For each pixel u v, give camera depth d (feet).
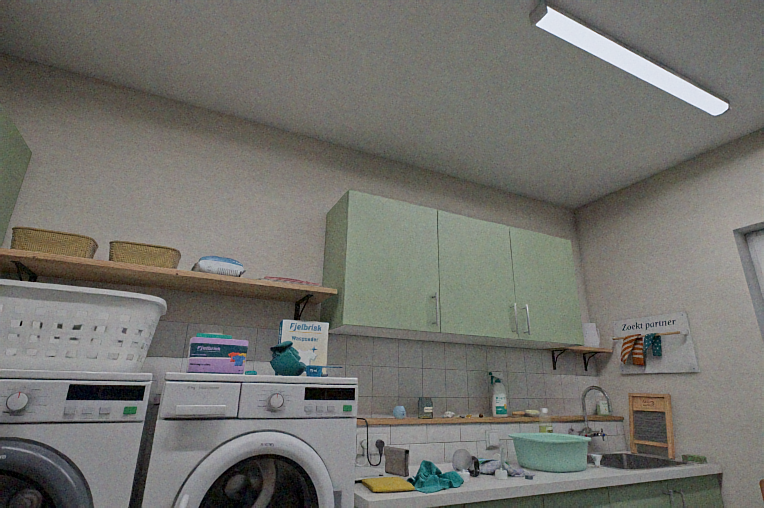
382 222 6.529
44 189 5.596
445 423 6.751
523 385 8.212
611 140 7.582
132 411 3.614
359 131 7.467
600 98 6.504
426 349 7.477
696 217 7.872
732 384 6.967
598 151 7.936
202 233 6.342
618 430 8.412
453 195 8.838
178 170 6.450
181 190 6.385
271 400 4.077
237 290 5.883
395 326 6.112
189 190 6.438
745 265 7.156
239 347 4.433
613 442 8.258
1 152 4.785
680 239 8.072
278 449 3.922
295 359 4.840
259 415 4.060
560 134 7.435
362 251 6.224
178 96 6.653
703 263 7.644
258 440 3.876
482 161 8.365
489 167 8.585
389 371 7.039
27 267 4.911
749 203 7.141
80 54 5.840
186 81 6.320
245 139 7.093
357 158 8.011
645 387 8.242
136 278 5.323
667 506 6.219
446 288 6.714
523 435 6.874
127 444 3.555
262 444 3.867
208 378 3.962
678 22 5.146
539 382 8.412
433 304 6.516
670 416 7.624
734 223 7.297
